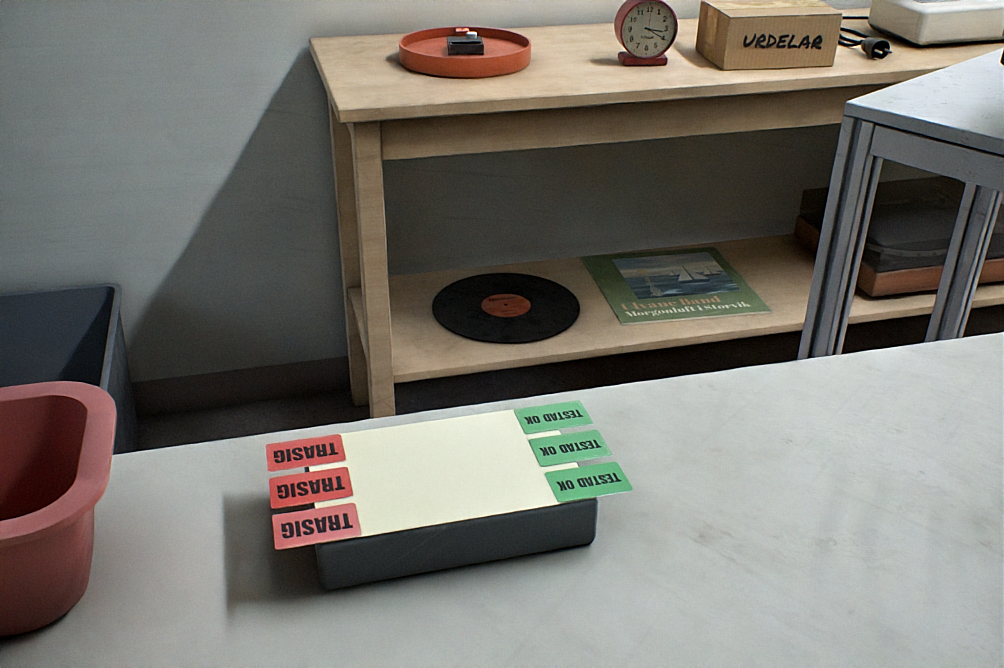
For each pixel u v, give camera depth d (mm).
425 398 2257
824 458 575
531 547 497
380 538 470
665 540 512
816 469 566
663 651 448
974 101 1146
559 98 1572
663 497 543
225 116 1915
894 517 531
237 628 458
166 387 2163
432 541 478
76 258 1976
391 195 2081
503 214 2169
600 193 2206
